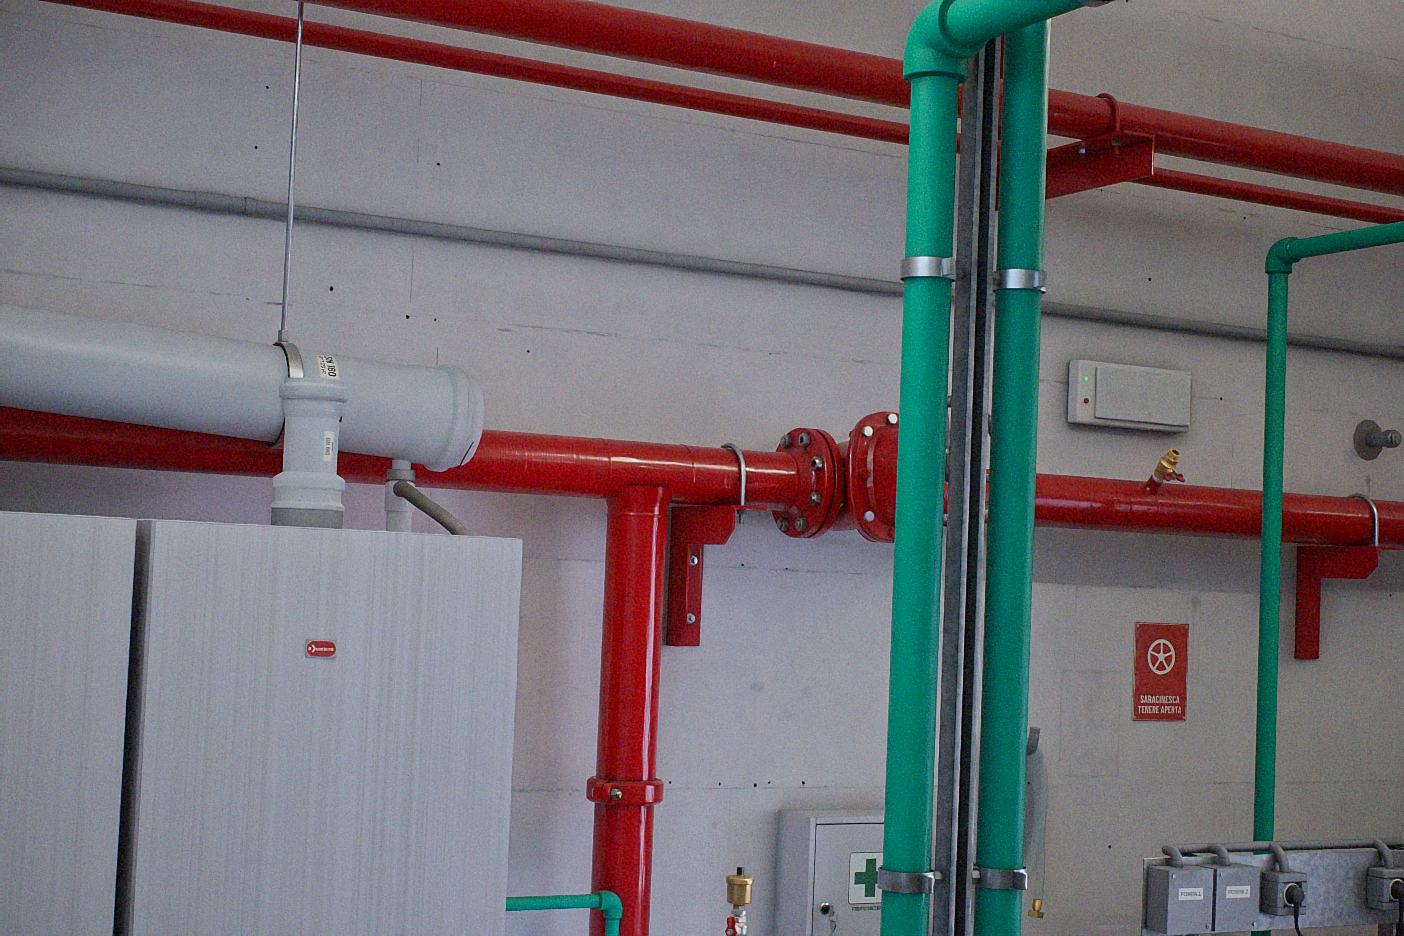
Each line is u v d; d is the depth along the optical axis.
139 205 3.688
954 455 2.788
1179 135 4.270
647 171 4.177
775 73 3.823
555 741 4.045
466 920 3.029
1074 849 4.645
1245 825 4.889
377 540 2.980
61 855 2.757
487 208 4.008
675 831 4.166
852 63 3.890
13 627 2.736
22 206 3.592
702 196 4.236
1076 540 4.672
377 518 3.884
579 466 3.869
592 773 4.081
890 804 2.713
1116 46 4.768
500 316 4.015
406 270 3.925
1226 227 4.913
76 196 3.636
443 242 3.963
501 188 4.024
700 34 3.736
